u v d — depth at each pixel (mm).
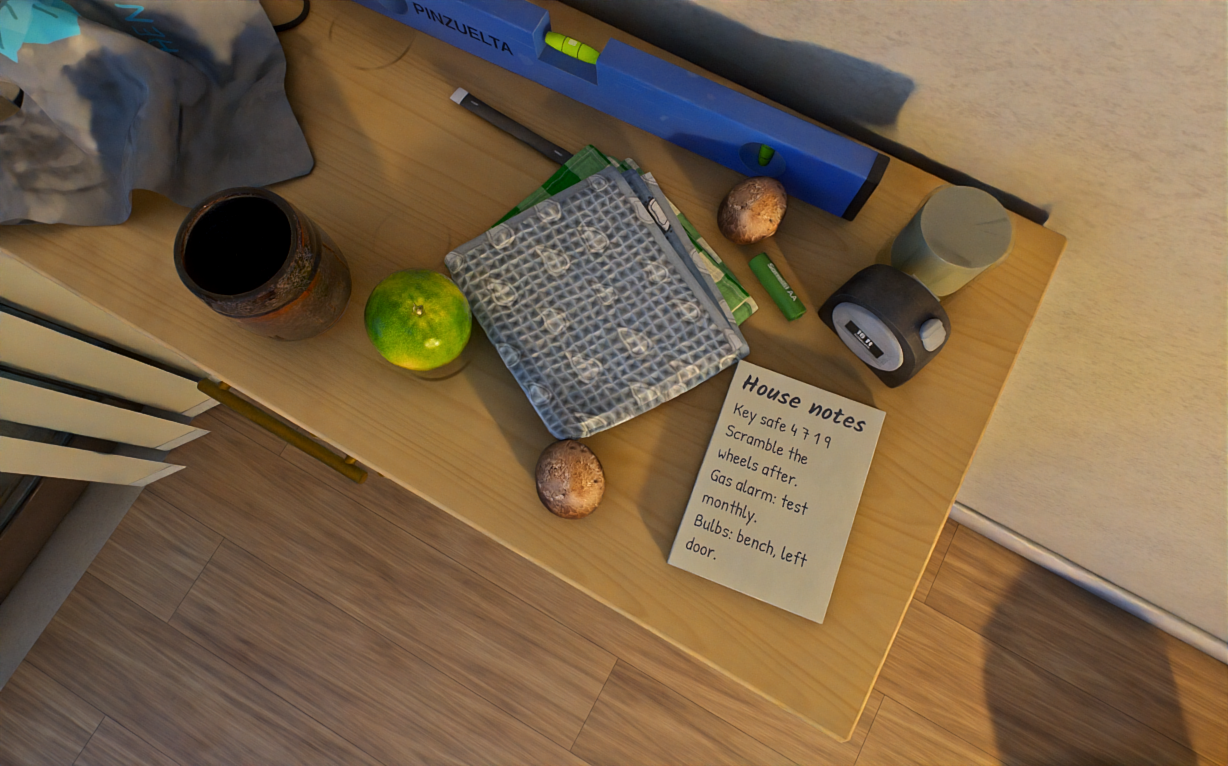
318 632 1224
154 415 1316
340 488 1283
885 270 393
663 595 409
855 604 407
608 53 437
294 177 477
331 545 1259
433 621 1226
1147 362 562
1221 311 469
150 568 1253
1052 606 1219
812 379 439
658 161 476
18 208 451
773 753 1169
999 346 442
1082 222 461
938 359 441
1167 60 338
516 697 1195
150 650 1220
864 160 417
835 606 406
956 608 1220
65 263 464
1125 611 1216
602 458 429
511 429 434
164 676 1210
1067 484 871
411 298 393
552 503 398
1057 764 1160
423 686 1201
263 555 1256
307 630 1225
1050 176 440
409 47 500
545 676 1202
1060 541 1089
